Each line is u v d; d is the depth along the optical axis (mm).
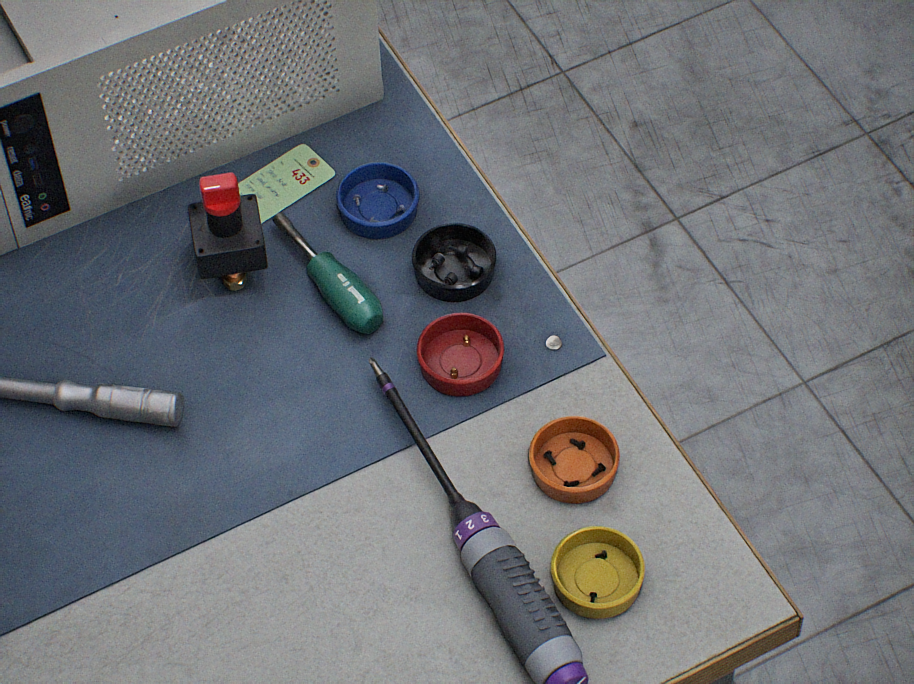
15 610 1616
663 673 1577
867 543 2544
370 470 1684
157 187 1847
